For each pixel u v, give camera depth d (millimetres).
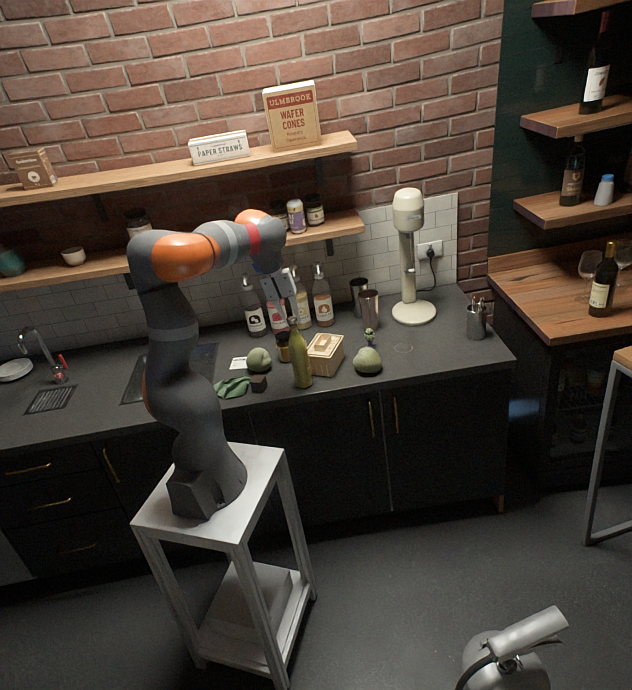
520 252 2421
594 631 1941
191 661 2058
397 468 2180
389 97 2048
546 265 2439
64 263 2186
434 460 2171
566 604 2027
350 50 1957
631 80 2092
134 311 2427
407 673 1902
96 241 2256
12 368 2368
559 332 1962
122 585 2391
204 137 1964
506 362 1896
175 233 1300
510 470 2592
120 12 1853
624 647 1891
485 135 2152
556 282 2288
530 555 2205
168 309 1340
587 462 2347
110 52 1909
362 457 2131
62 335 2465
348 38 1937
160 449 2020
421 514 2446
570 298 2156
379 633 2026
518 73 2038
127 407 2016
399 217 2021
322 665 1965
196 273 1306
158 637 2160
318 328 2310
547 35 1984
